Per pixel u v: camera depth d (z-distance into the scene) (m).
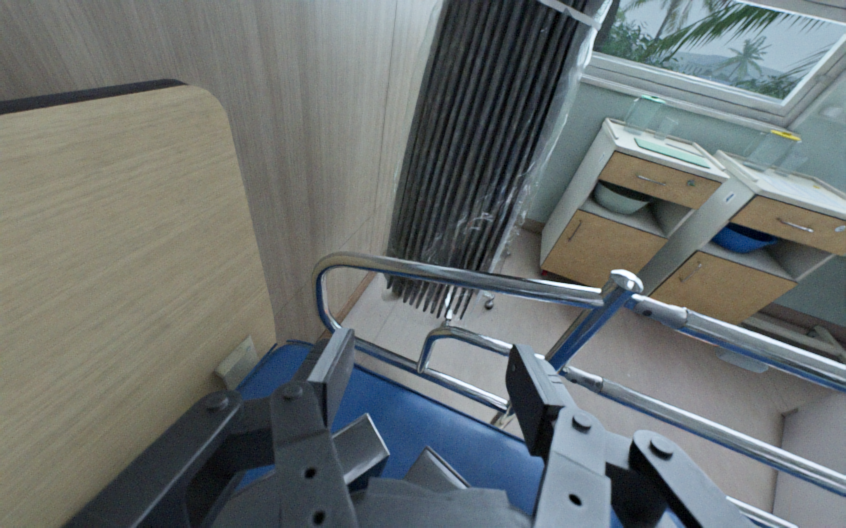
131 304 0.303
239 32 0.434
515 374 0.122
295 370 0.443
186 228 0.330
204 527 0.073
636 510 0.081
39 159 0.207
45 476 0.285
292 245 0.768
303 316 0.983
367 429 0.219
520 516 0.062
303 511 0.054
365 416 0.225
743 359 0.293
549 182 2.021
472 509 0.062
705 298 1.586
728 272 1.471
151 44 0.342
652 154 1.308
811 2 1.277
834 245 1.271
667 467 0.075
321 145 0.727
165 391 0.385
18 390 0.242
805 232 1.276
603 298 0.306
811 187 1.400
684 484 0.071
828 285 1.824
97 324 0.280
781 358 0.277
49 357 0.254
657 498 0.078
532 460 0.411
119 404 0.331
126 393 0.334
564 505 0.059
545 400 0.095
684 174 1.307
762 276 1.433
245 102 0.485
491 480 0.383
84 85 0.303
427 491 0.066
